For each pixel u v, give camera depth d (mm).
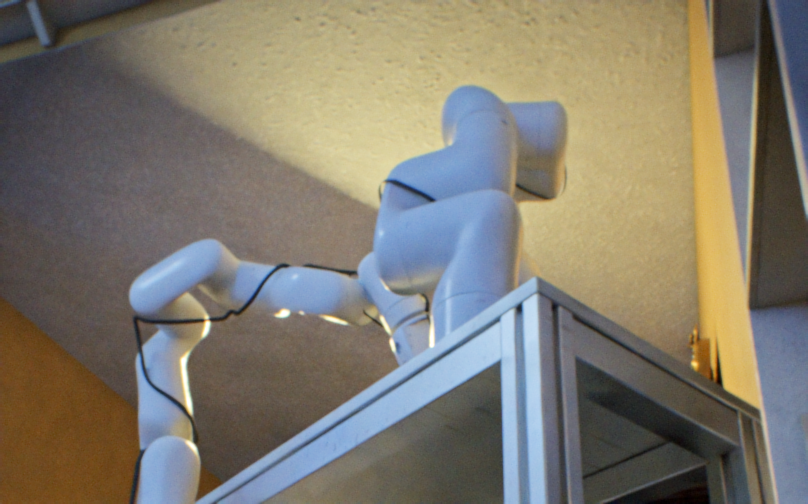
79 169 2526
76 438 3345
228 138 2409
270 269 1586
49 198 2632
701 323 2923
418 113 2320
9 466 3002
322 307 1481
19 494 3032
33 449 3120
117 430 3592
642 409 744
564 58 2169
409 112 2318
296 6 2060
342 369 3419
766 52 933
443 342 745
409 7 2056
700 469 843
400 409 772
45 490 3154
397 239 1012
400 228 1013
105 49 2176
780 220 1152
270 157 2464
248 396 3618
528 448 624
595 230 2701
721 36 1487
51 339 3275
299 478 882
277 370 3436
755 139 1035
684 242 2746
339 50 2160
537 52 2155
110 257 2861
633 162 2460
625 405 739
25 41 2229
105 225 2723
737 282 1437
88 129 2397
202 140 2418
